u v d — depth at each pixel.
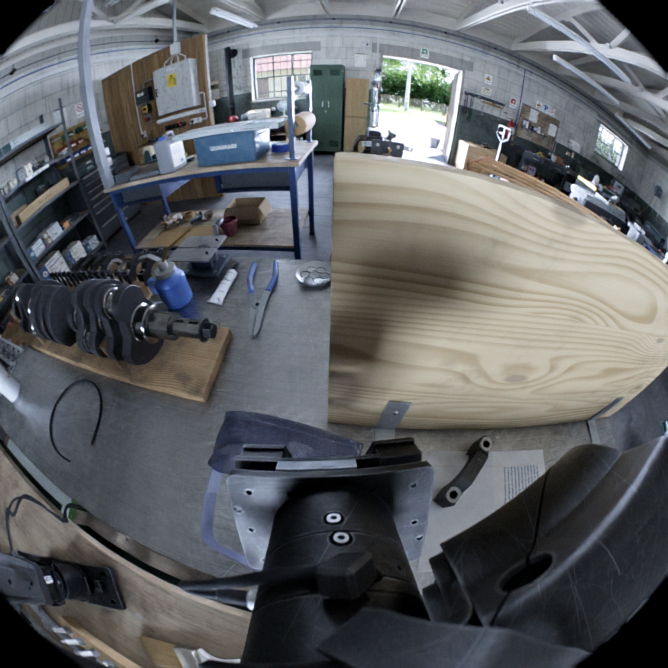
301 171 1.700
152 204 3.173
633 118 1.543
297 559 0.067
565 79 2.145
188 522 0.282
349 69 3.391
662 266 0.103
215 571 0.238
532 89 2.727
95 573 0.158
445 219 0.141
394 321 0.213
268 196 3.006
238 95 3.864
